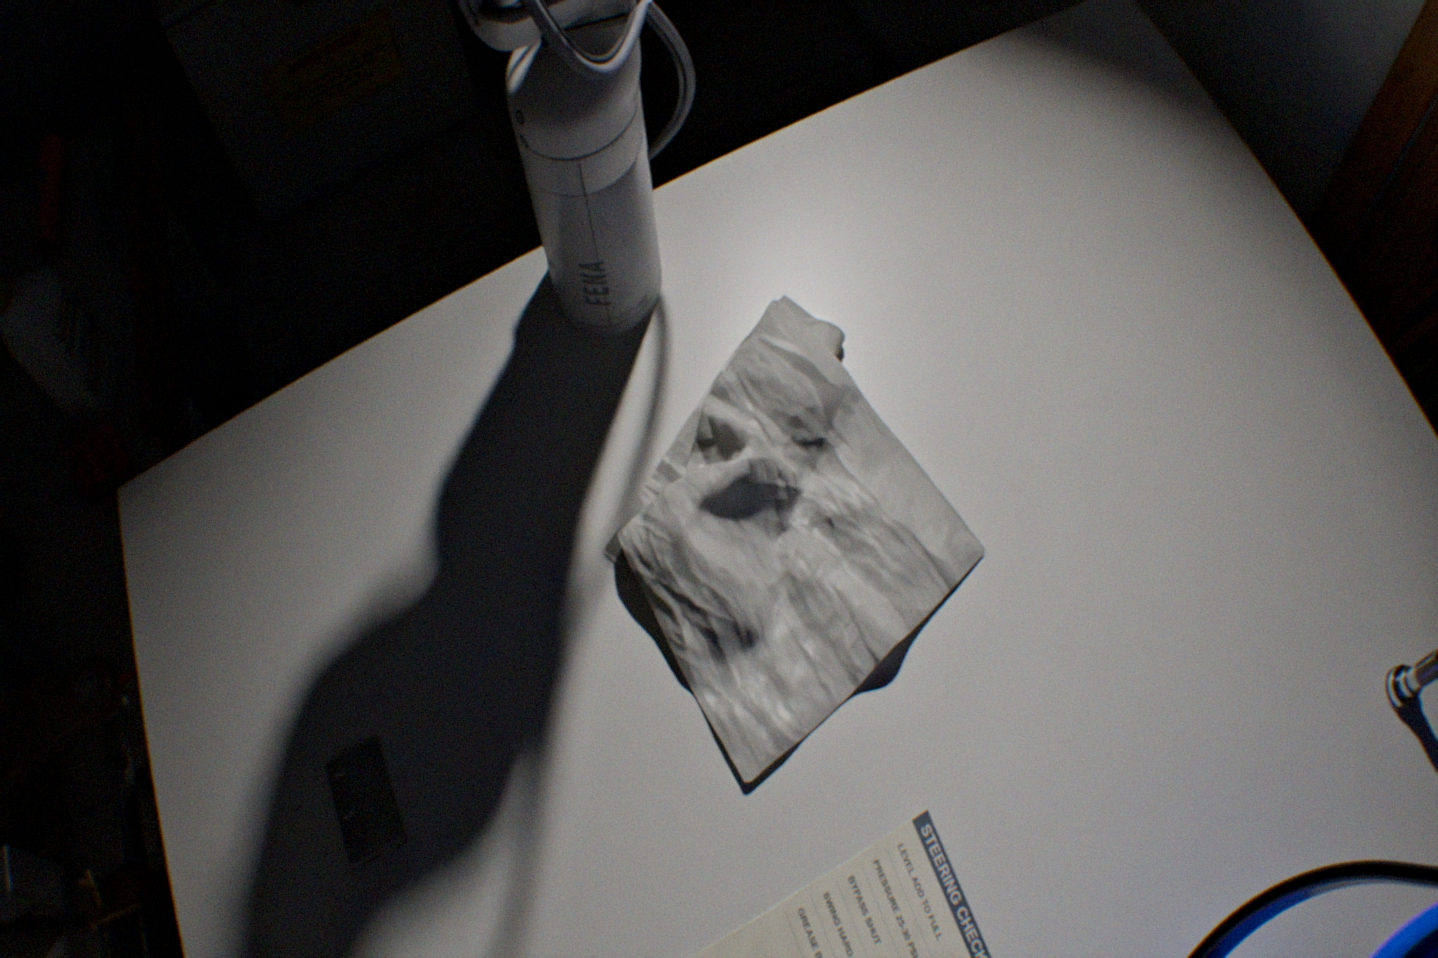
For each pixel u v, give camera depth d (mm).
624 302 729
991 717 632
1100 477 695
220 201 1733
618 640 664
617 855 609
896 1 1717
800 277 771
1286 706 622
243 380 1603
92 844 877
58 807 879
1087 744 622
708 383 737
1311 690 624
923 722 634
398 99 1714
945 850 600
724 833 612
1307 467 691
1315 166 911
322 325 1662
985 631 655
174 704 654
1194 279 760
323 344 1646
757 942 584
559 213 647
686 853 608
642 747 635
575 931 591
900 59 1787
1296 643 638
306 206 1773
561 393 739
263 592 686
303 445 733
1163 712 626
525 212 1733
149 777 902
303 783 631
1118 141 819
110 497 1025
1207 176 803
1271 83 933
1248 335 738
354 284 1692
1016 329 746
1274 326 741
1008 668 644
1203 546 671
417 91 1723
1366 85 806
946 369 734
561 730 641
